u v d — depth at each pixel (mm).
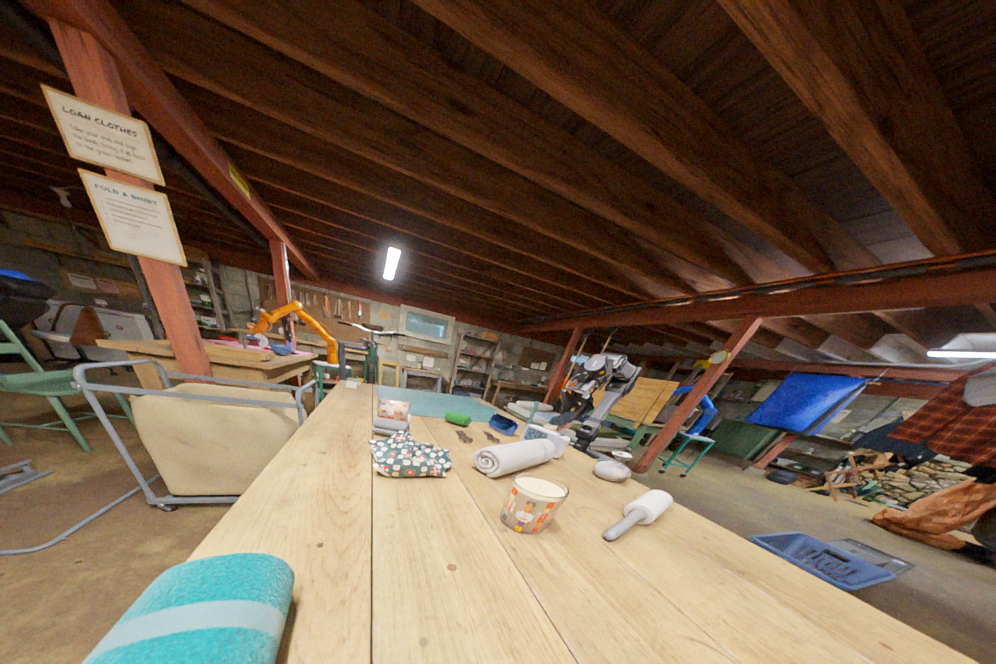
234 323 3986
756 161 1067
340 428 695
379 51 881
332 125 1163
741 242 1633
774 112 905
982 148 896
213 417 1059
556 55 761
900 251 1453
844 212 1266
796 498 3380
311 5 802
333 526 335
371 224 2168
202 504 1327
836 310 1665
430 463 498
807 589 389
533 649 232
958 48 684
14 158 2139
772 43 622
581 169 1210
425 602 257
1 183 2768
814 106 729
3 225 2956
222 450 1137
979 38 662
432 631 231
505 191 1456
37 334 2746
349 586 259
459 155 1325
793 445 5057
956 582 1985
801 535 1746
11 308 1948
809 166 1072
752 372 5629
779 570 425
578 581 321
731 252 1653
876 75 702
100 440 1722
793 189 1174
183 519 1211
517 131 1081
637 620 282
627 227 1431
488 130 1057
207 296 3491
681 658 249
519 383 5674
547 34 735
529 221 1567
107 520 1130
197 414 1039
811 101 719
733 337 2094
